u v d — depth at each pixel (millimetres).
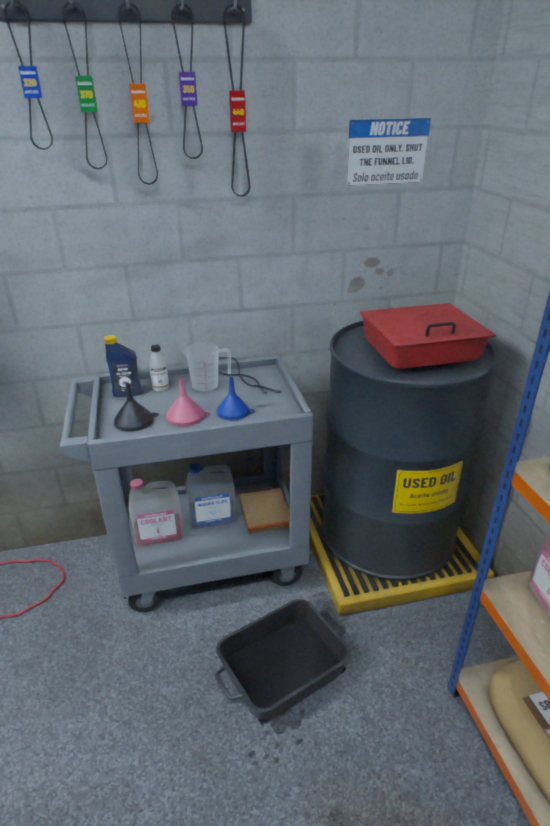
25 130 1688
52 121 1692
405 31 1783
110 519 1840
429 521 2034
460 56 1857
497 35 1850
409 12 1758
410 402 1773
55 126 1700
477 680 1807
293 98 1808
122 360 1913
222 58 1708
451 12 1785
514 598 1560
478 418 1919
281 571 2212
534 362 1238
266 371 2149
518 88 1789
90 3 1560
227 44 1648
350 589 2165
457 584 2204
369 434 1894
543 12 1644
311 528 2461
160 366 1968
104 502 1800
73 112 1692
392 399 1786
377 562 2163
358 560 2205
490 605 1555
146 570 2007
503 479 1412
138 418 1791
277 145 1870
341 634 1961
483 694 1766
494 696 1686
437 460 1885
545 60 1660
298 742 1739
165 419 1850
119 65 1658
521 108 1787
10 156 1713
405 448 1866
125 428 1783
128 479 2325
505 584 1604
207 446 1779
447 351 1760
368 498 2027
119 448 1709
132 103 1666
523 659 1430
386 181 2012
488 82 1920
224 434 1770
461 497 2103
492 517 1484
